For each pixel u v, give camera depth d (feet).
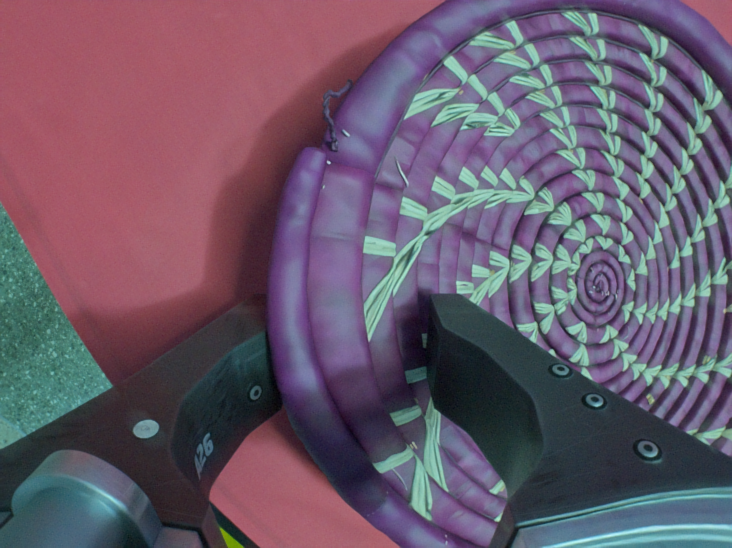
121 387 0.229
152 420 0.204
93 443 0.178
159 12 0.433
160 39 0.435
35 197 0.401
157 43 0.434
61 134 0.407
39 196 0.402
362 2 0.498
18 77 0.391
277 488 0.476
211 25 0.451
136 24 0.426
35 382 2.471
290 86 0.477
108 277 0.428
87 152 0.418
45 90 0.400
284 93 0.476
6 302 2.418
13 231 2.430
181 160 0.448
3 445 2.404
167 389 0.234
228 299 0.464
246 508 0.466
